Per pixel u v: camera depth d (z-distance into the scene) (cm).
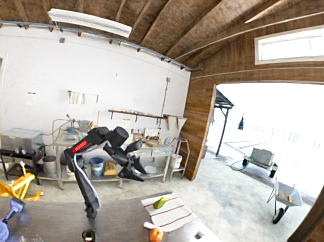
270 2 70.3
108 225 45.6
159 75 246.2
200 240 42.8
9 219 19.6
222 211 148.4
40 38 113.2
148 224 51.2
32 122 138.2
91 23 108.0
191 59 234.0
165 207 68.9
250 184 235.4
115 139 36.8
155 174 219.4
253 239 82.6
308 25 50.7
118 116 221.0
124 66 205.7
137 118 231.7
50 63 136.8
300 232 49.3
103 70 188.4
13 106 112.7
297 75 82.0
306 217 51.7
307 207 101.3
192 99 274.9
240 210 146.0
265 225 100.1
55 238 26.2
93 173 168.0
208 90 231.7
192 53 226.0
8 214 19.2
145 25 159.0
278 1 60.4
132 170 35.5
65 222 36.9
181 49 216.7
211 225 120.4
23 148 100.3
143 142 209.2
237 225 113.9
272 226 93.5
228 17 124.4
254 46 135.0
